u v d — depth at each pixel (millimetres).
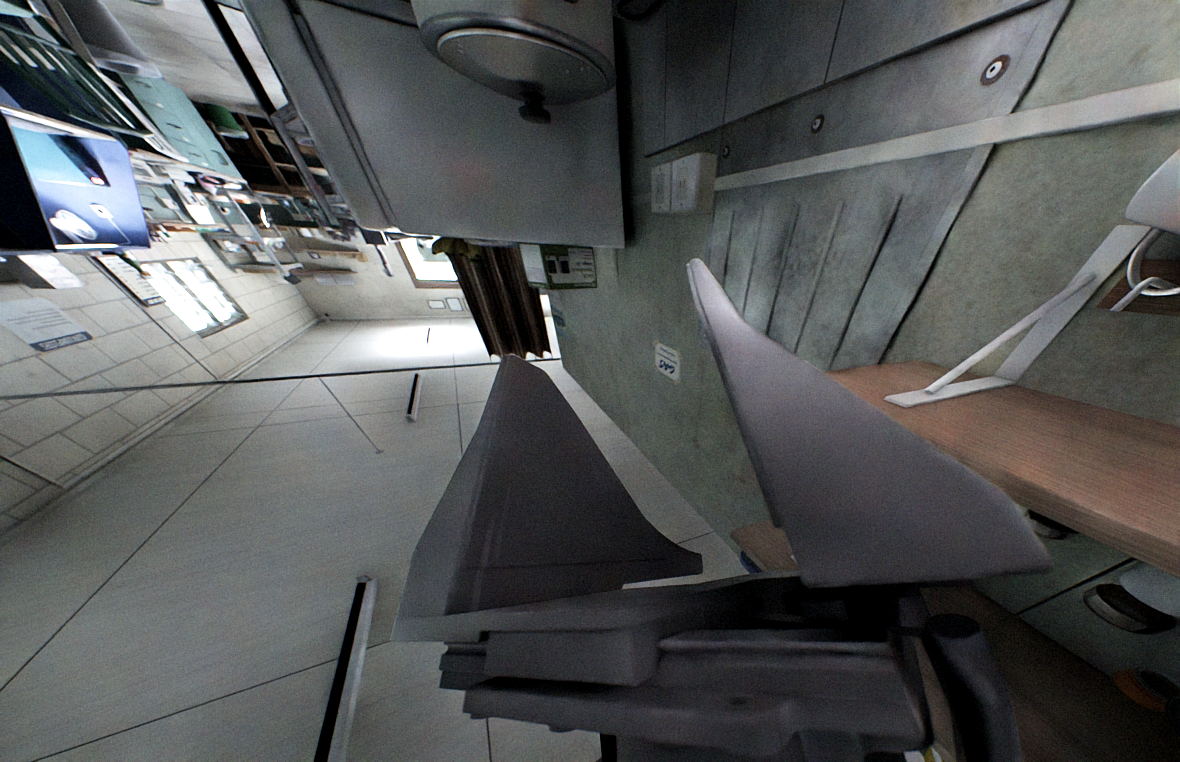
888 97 333
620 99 731
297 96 529
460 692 1080
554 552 83
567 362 2187
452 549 67
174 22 1988
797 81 396
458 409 2870
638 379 1192
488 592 68
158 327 2572
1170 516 155
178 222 3171
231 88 2903
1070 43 240
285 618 1253
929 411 252
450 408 2877
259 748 937
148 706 1004
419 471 2082
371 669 1122
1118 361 269
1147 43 217
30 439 1673
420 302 5705
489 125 635
